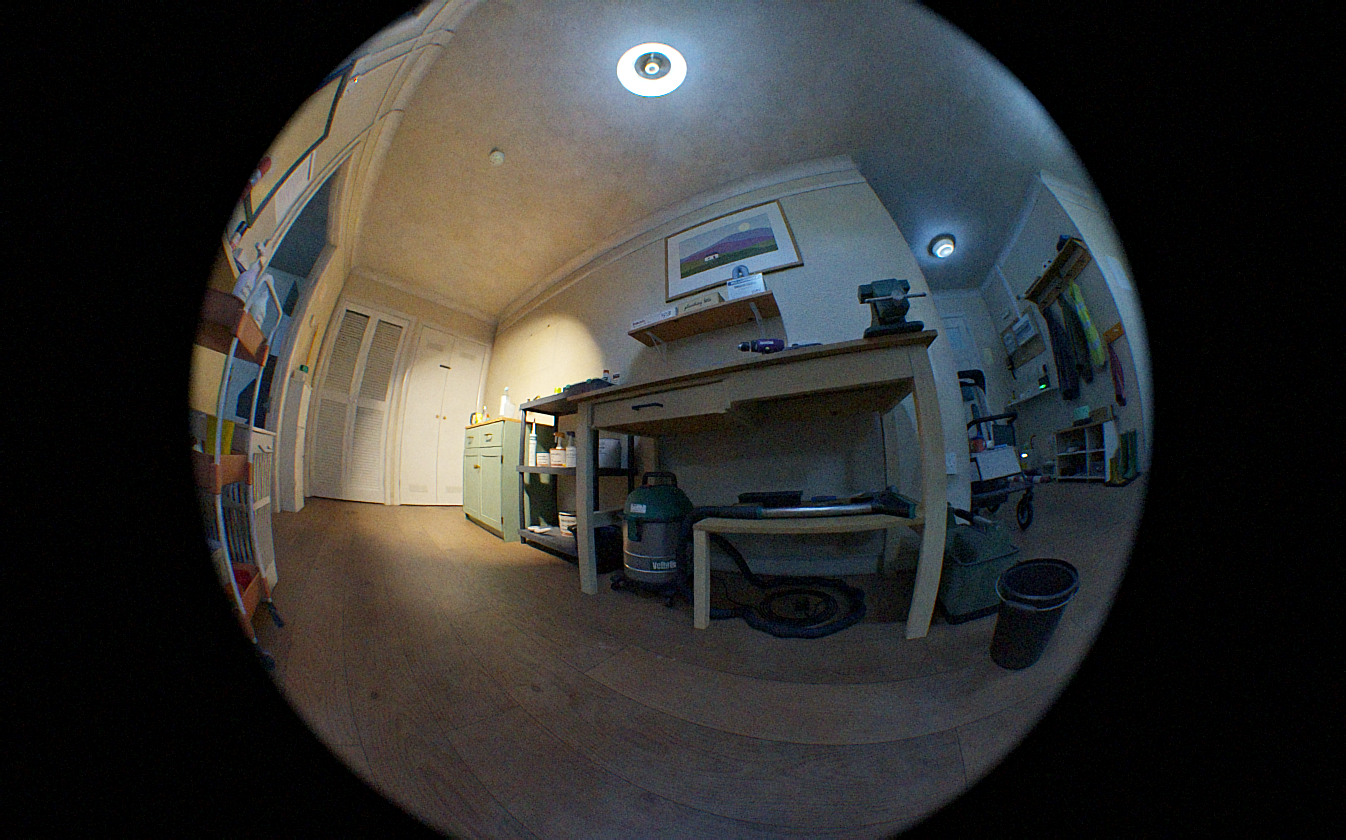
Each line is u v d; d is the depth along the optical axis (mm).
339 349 1322
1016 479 1225
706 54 540
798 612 707
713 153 1247
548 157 1167
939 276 1928
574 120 932
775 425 1216
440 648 368
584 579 948
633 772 168
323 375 1164
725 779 147
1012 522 638
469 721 185
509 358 2713
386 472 1754
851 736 168
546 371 2233
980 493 814
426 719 130
